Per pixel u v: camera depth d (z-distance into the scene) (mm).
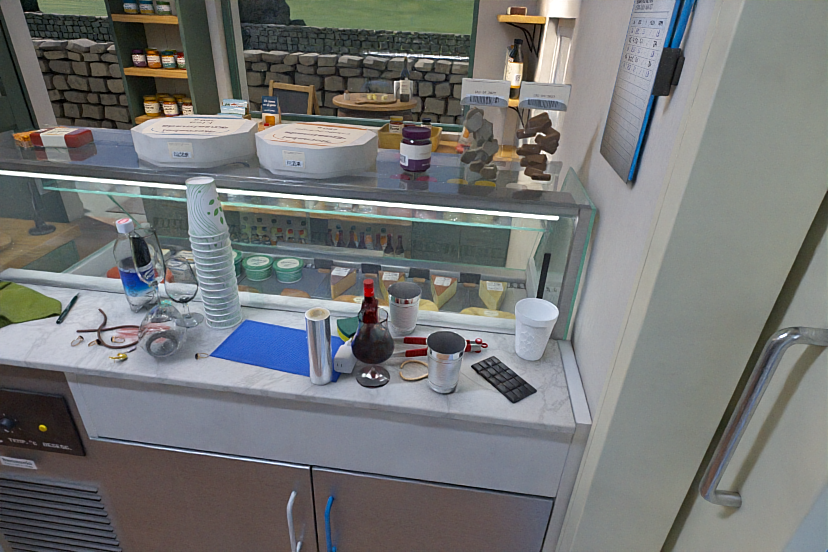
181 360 1000
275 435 1009
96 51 5348
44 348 1017
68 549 1315
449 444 958
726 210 606
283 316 1156
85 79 5510
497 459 961
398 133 2674
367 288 958
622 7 963
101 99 5572
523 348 1035
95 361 987
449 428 938
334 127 1179
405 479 1021
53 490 1201
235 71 3030
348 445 996
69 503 1216
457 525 1062
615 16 1008
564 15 1648
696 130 581
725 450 684
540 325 984
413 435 959
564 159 1407
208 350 1033
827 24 504
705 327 685
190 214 981
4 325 1077
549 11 2036
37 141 1146
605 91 1030
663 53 654
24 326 1081
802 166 571
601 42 1105
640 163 778
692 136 590
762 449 691
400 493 1036
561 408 922
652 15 758
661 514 871
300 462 1039
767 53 523
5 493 1231
